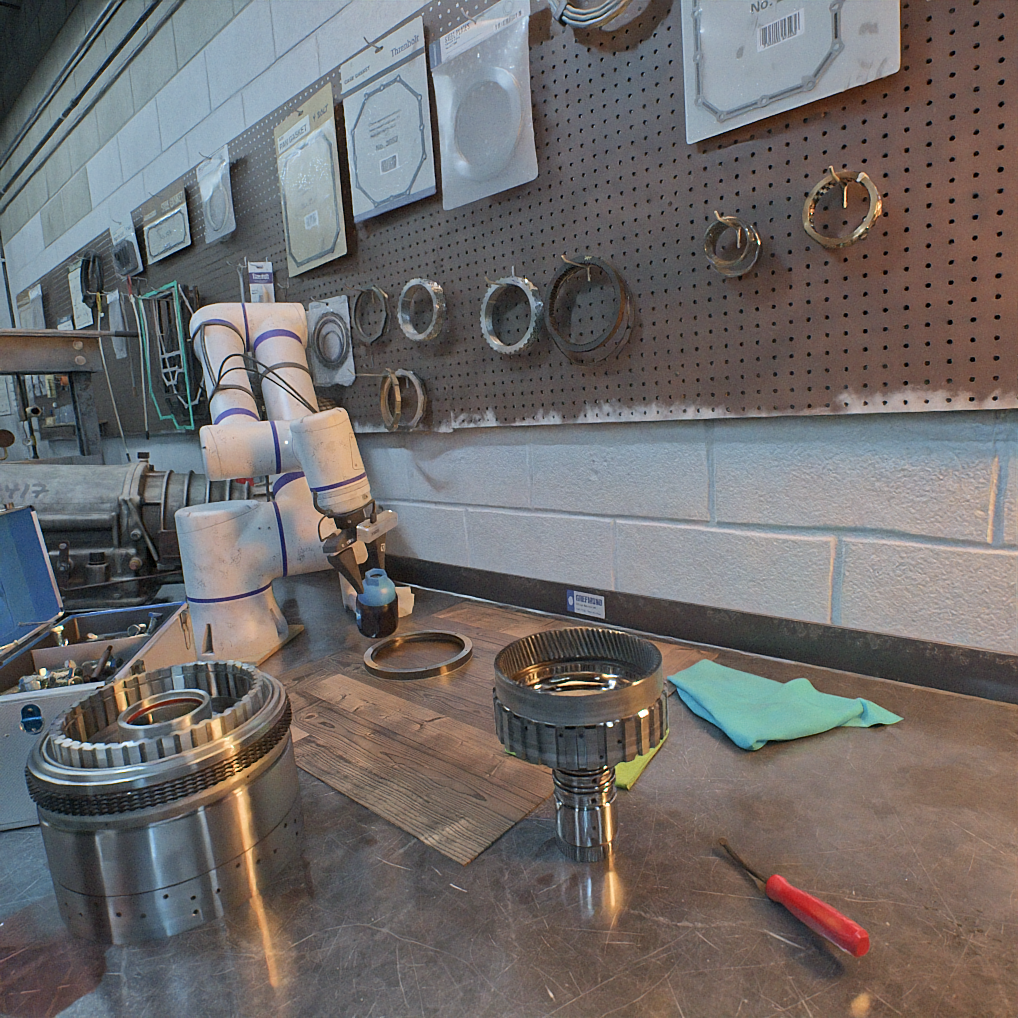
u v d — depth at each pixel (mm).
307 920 569
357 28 1490
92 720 658
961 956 485
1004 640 852
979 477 844
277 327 1535
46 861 666
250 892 599
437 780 773
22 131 3195
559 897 578
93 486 1505
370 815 717
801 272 921
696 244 1015
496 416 1350
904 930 514
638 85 1035
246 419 1160
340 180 1566
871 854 601
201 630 1192
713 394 1068
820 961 492
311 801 750
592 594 1280
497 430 1396
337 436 1062
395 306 1504
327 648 1247
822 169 882
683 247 1030
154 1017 479
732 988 475
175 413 2230
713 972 490
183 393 2100
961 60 763
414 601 1518
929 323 854
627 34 1033
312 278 1704
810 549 1002
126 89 2360
